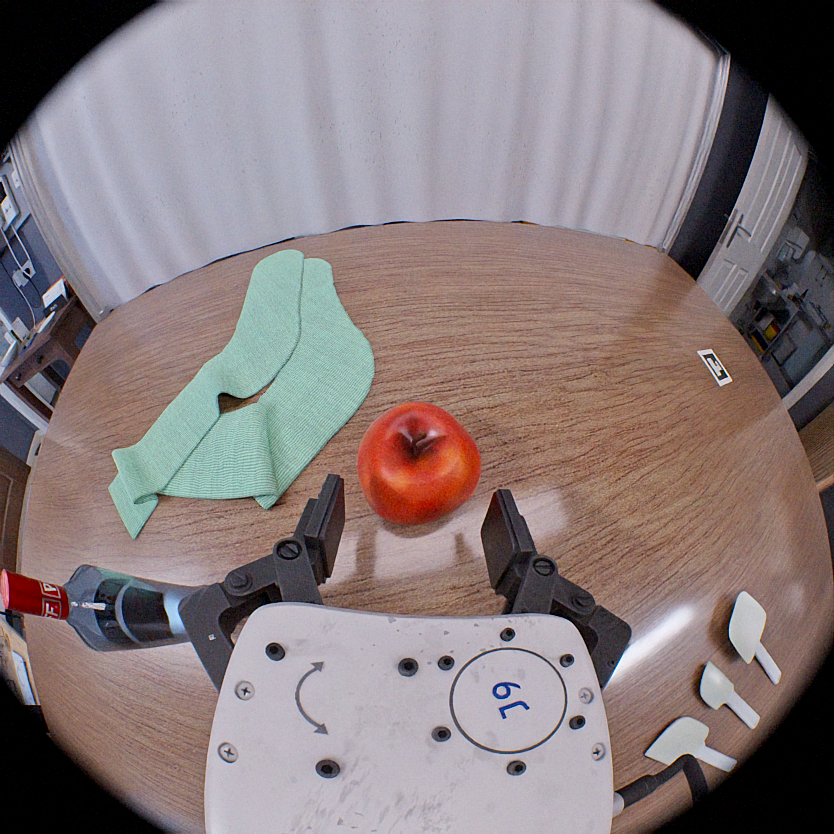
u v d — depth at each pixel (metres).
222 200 0.308
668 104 0.161
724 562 0.140
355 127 0.272
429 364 0.255
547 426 0.222
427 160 0.331
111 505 0.174
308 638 0.056
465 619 0.067
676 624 0.124
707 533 0.159
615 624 0.070
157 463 0.195
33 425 0.972
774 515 0.147
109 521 0.166
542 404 0.233
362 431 0.220
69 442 0.206
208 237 0.355
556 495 0.192
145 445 0.207
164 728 0.073
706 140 0.182
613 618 0.073
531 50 0.156
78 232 0.202
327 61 0.170
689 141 0.215
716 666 0.084
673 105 0.156
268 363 0.253
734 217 0.549
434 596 0.160
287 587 0.076
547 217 0.436
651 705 0.088
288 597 0.072
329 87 0.208
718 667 0.083
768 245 0.611
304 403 0.230
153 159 0.193
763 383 0.264
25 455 0.868
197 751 0.069
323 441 0.213
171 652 0.118
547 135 0.295
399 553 0.174
